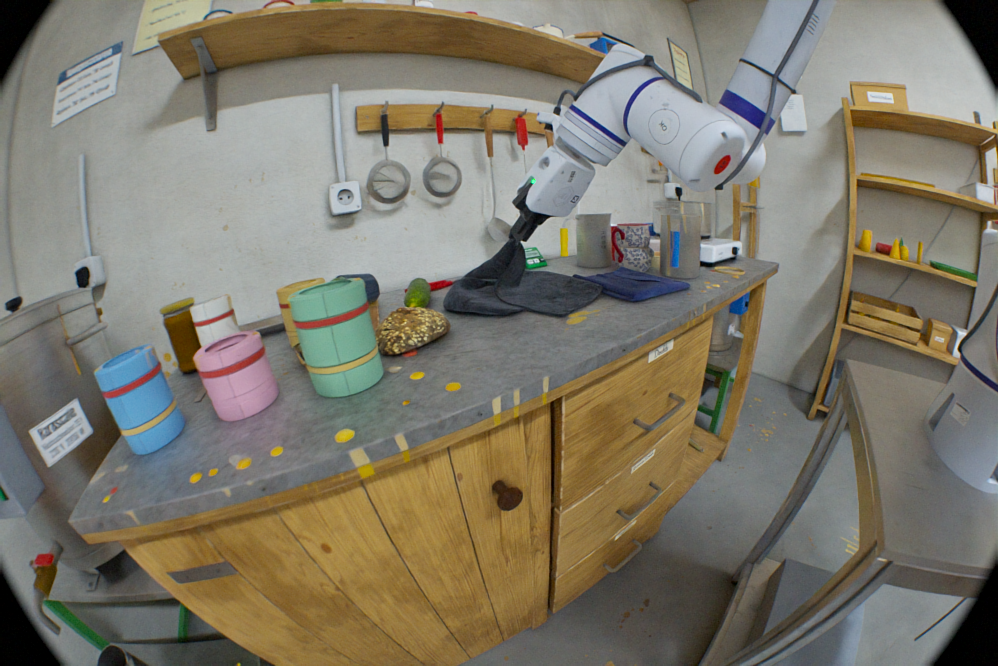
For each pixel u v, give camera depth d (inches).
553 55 28.39
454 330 18.48
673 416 22.29
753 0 32.02
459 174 29.52
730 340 50.06
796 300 52.84
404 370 14.05
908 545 2.99
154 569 6.03
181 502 5.99
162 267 18.76
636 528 26.25
